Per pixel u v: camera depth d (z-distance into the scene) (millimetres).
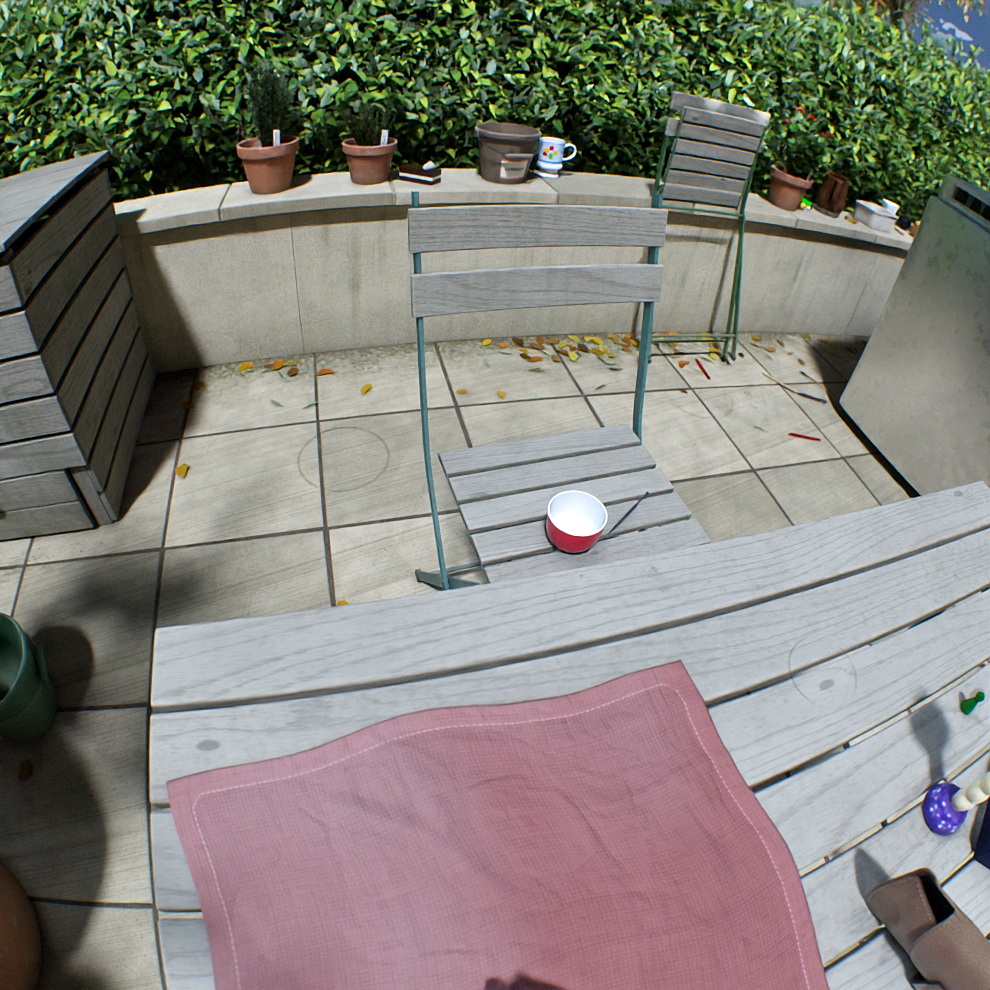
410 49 1623
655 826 304
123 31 1218
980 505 547
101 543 1245
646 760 335
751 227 1918
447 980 233
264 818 286
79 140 1475
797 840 297
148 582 1191
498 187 1623
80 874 724
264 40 1419
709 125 1534
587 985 235
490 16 1602
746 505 1553
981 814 295
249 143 1445
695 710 359
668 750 340
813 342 2334
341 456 1538
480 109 1863
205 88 1531
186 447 1507
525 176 1672
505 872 280
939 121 2177
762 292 2156
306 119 1647
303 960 232
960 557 483
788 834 300
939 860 275
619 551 791
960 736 344
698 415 1824
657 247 834
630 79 1869
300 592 1229
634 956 247
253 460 1496
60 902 675
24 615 1069
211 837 272
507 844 292
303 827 286
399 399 1732
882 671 388
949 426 1453
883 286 2278
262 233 1526
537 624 402
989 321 1235
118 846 783
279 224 1522
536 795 316
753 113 1545
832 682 381
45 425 1020
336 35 1481
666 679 376
